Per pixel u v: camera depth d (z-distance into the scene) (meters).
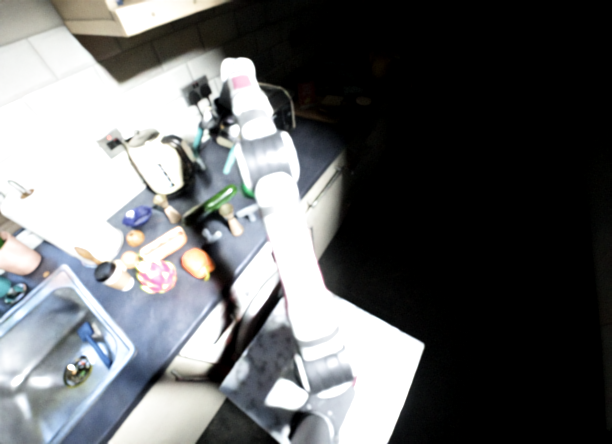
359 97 1.232
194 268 0.628
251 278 0.791
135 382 0.521
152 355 0.558
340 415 0.373
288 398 0.399
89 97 0.655
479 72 3.521
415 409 1.138
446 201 1.957
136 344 0.575
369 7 1.646
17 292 0.663
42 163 0.618
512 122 2.635
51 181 0.557
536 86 3.197
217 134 0.454
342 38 1.493
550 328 1.307
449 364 1.250
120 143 0.782
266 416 0.522
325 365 0.306
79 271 0.714
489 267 1.579
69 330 0.746
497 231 1.749
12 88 0.508
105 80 0.674
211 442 1.097
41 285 0.684
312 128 1.108
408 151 2.372
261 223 0.791
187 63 0.877
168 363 0.566
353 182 1.519
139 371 0.536
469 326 1.362
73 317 0.756
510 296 1.447
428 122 2.680
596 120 1.999
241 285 0.759
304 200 0.959
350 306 0.672
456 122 2.664
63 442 0.448
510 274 1.535
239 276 0.714
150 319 0.614
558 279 1.483
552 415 1.059
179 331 0.593
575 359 1.195
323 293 0.299
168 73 0.831
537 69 3.259
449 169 2.188
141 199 0.897
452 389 1.177
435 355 1.285
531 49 3.148
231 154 0.582
